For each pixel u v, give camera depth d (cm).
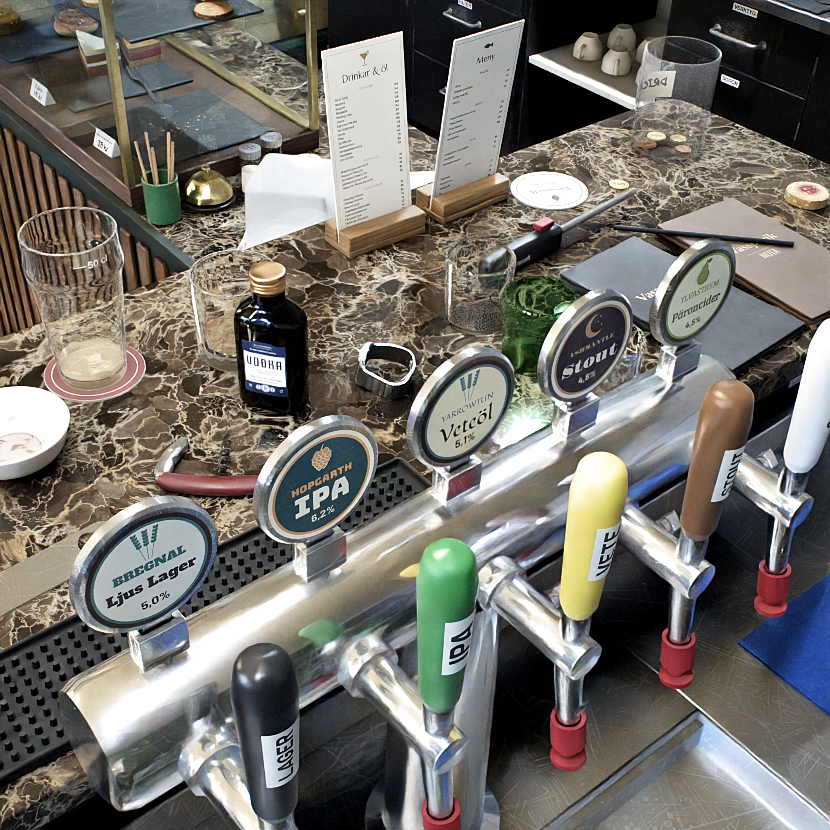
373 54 118.6
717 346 112.6
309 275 122.5
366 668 68.8
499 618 80.9
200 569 62.3
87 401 104.7
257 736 52.2
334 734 106.4
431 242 128.5
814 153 280.9
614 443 81.8
